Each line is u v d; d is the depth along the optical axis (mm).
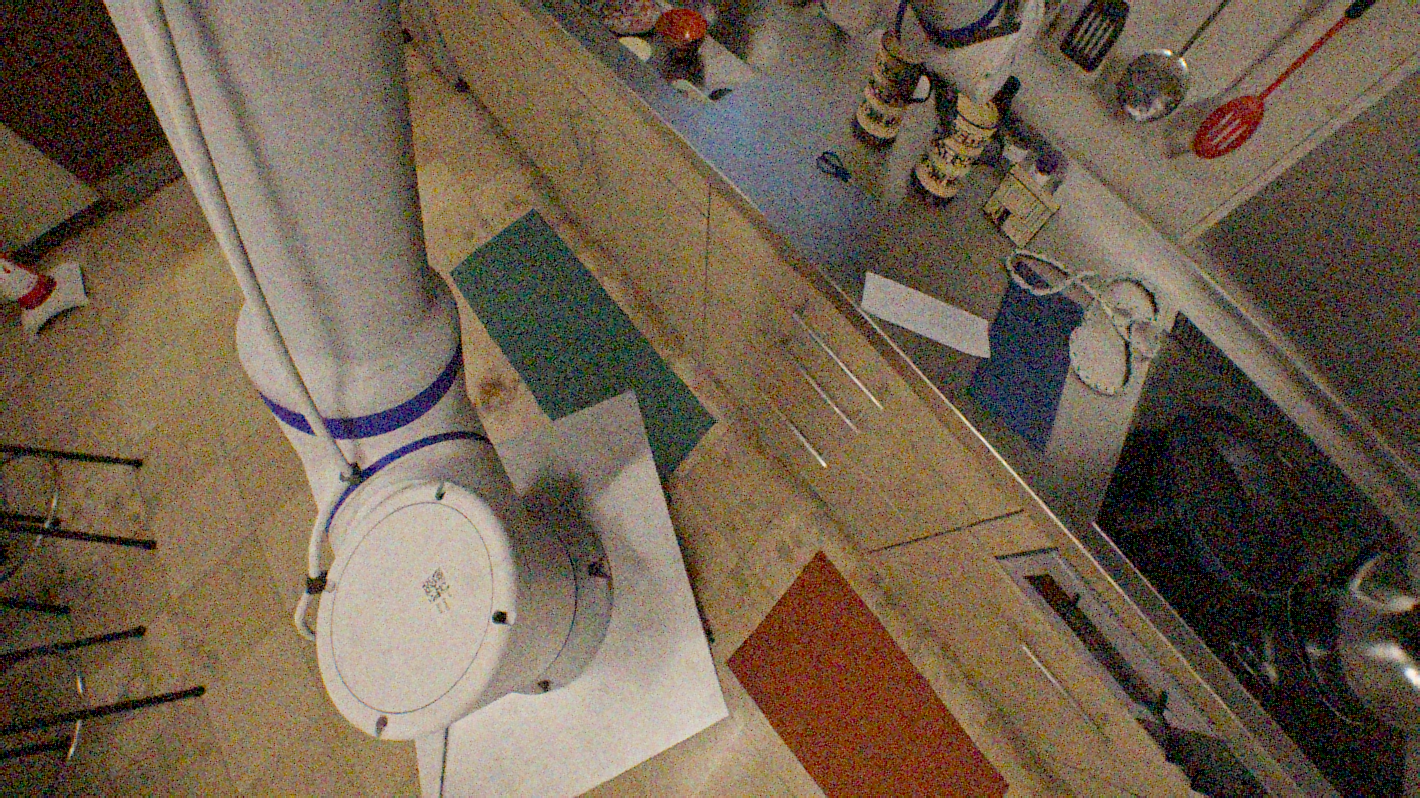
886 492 948
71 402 1226
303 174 181
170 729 959
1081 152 784
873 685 1206
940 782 1124
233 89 148
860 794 1098
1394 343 557
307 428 271
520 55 1152
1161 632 513
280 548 1161
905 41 438
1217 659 505
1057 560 617
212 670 1023
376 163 208
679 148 776
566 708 487
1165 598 528
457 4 1321
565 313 1548
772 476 1414
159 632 1035
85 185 1417
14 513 982
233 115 153
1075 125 767
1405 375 562
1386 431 611
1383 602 459
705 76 1119
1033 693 921
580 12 875
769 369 1065
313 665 1066
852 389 825
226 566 1122
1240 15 524
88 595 1037
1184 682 518
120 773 906
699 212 894
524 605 297
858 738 1150
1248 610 532
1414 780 464
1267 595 489
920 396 648
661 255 1188
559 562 400
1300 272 611
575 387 1451
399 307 271
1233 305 696
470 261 1592
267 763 969
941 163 695
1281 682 498
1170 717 593
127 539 1046
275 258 200
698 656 525
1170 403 650
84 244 1452
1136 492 583
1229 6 528
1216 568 508
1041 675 849
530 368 1460
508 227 1667
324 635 255
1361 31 445
